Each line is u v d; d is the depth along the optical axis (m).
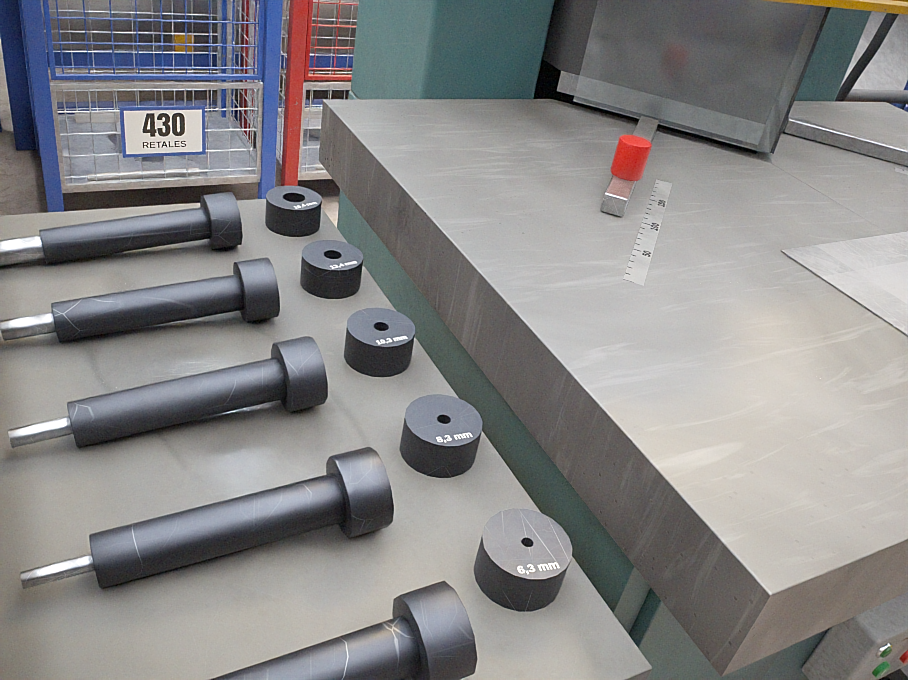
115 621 0.350
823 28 0.956
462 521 0.432
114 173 2.202
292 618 0.366
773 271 0.585
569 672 0.366
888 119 1.008
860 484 0.399
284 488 0.390
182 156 2.406
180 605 0.362
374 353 0.511
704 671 0.781
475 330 0.529
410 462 0.458
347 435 0.472
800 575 0.342
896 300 0.576
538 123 0.767
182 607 0.361
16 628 0.339
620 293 0.520
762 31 0.745
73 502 0.399
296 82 2.238
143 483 0.417
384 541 0.412
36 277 0.551
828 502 0.384
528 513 0.410
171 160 2.379
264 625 0.361
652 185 0.684
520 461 0.700
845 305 0.559
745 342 0.495
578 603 0.399
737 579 0.347
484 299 0.512
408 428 0.450
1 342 0.489
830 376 0.479
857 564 0.359
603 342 0.469
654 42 0.780
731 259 0.589
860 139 0.855
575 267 0.539
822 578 0.348
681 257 0.578
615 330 0.482
